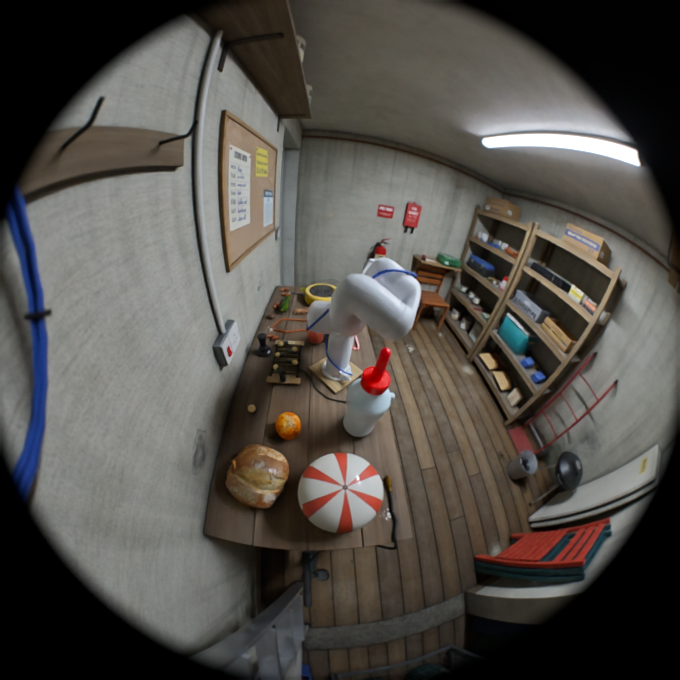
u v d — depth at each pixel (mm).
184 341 406
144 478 207
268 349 920
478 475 1199
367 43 222
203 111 207
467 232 2245
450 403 1801
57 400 76
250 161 573
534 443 1353
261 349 892
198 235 408
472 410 1736
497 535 744
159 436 284
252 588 443
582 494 457
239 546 510
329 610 454
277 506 444
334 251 2430
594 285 829
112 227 152
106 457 138
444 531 877
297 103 571
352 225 2228
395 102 723
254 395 739
